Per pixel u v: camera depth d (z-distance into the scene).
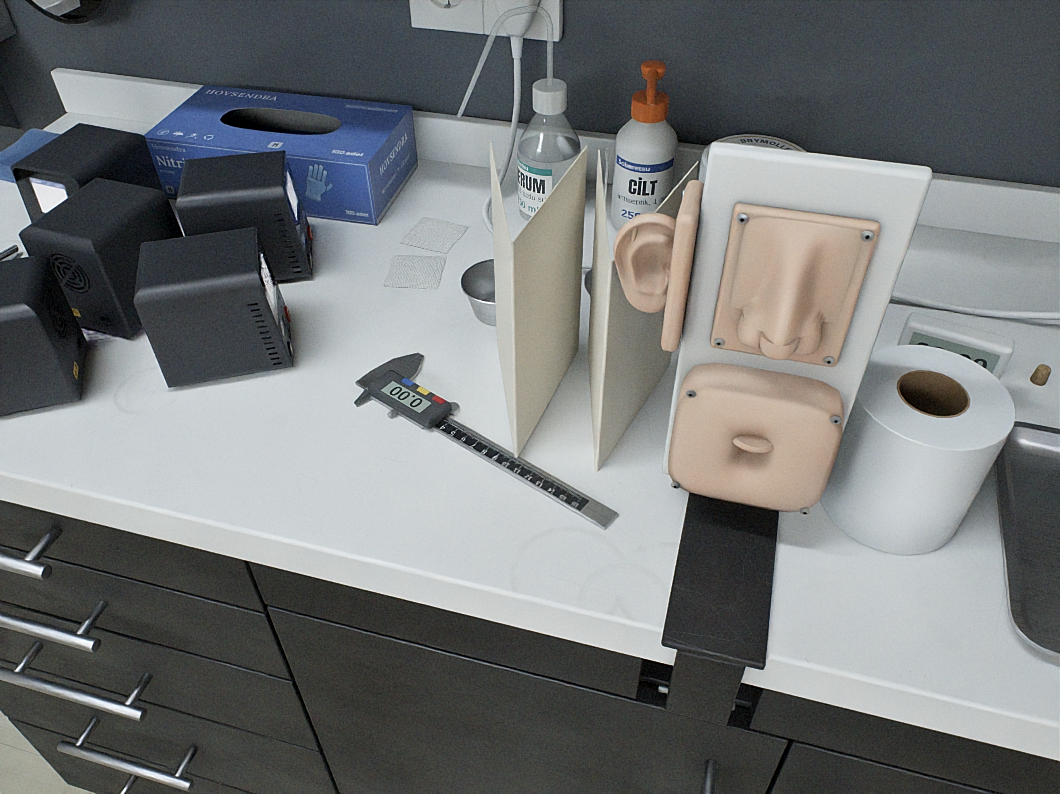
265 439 0.631
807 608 0.522
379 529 0.569
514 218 0.846
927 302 0.728
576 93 0.852
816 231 0.406
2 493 0.630
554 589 0.534
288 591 0.654
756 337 0.439
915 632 0.509
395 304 0.747
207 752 0.964
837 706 0.552
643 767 0.688
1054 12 0.694
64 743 0.967
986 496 0.584
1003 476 0.573
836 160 0.392
